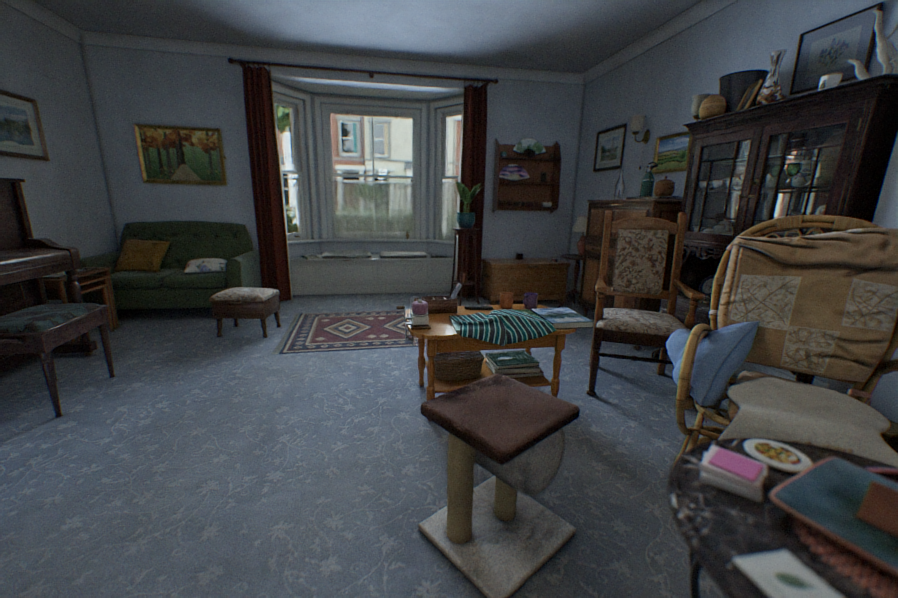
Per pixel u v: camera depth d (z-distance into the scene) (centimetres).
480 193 468.3
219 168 424.0
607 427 211.5
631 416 223.0
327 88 455.8
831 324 150.5
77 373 264.6
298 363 285.8
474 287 454.9
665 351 268.3
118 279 360.4
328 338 336.7
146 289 367.6
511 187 482.3
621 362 298.9
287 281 451.8
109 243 411.4
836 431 124.8
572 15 319.2
